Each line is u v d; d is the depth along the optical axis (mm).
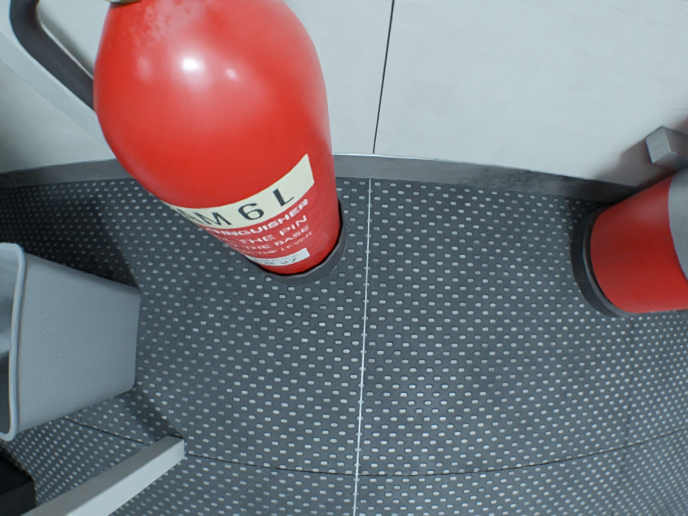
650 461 497
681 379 533
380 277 591
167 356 563
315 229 351
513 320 573
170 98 132
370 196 623
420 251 600
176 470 517
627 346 556
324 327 574
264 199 216
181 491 508
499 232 607
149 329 573
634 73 263
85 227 617
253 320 577
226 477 517
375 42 299
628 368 546
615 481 494
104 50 120
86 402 402
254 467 522
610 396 536
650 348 552
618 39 228
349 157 549
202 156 157
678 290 356
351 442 533
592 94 319
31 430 520
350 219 613
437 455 525
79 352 397
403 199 621
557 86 321
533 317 573
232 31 129
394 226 610
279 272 497
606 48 245
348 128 467
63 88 240
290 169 207
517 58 293
